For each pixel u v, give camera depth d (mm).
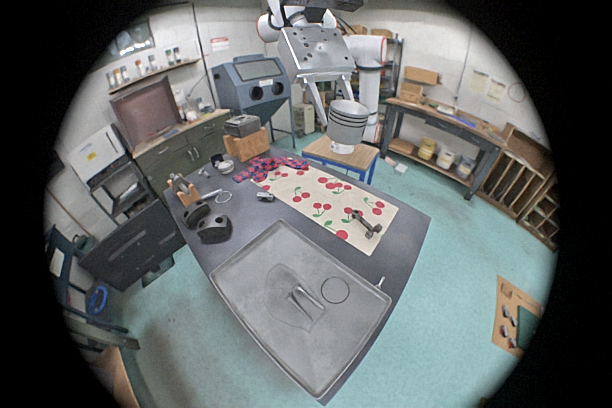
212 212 549
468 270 1112
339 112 200
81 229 1087
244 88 1538
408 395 624
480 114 1351
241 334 977
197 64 1376
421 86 1594
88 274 1082
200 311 1073
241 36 1488
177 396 632
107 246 838
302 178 642
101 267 833
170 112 1463
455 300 973
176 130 1294
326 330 300
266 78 1653
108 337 585
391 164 2246
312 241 451
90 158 789
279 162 711
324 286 364
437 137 2022
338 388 224
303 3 124
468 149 1747
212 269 405
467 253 1224
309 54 185
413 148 2201
